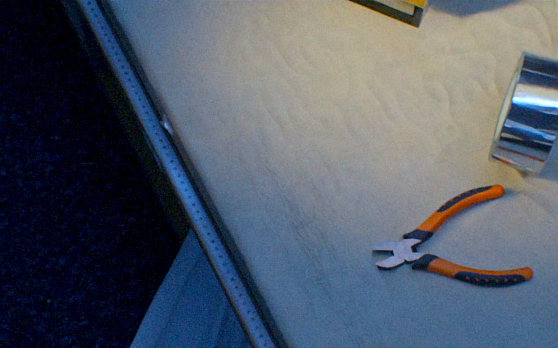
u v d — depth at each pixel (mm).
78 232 1975
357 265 1075
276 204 1102
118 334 1891
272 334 1098
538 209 1108
